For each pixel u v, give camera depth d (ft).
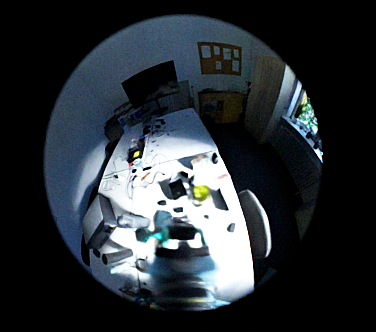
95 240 0.926
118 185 2.343
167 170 2.360
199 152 2.475
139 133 4.029
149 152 2.961
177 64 3.800
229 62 3.333
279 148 3.467
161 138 3.314
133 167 2.644
